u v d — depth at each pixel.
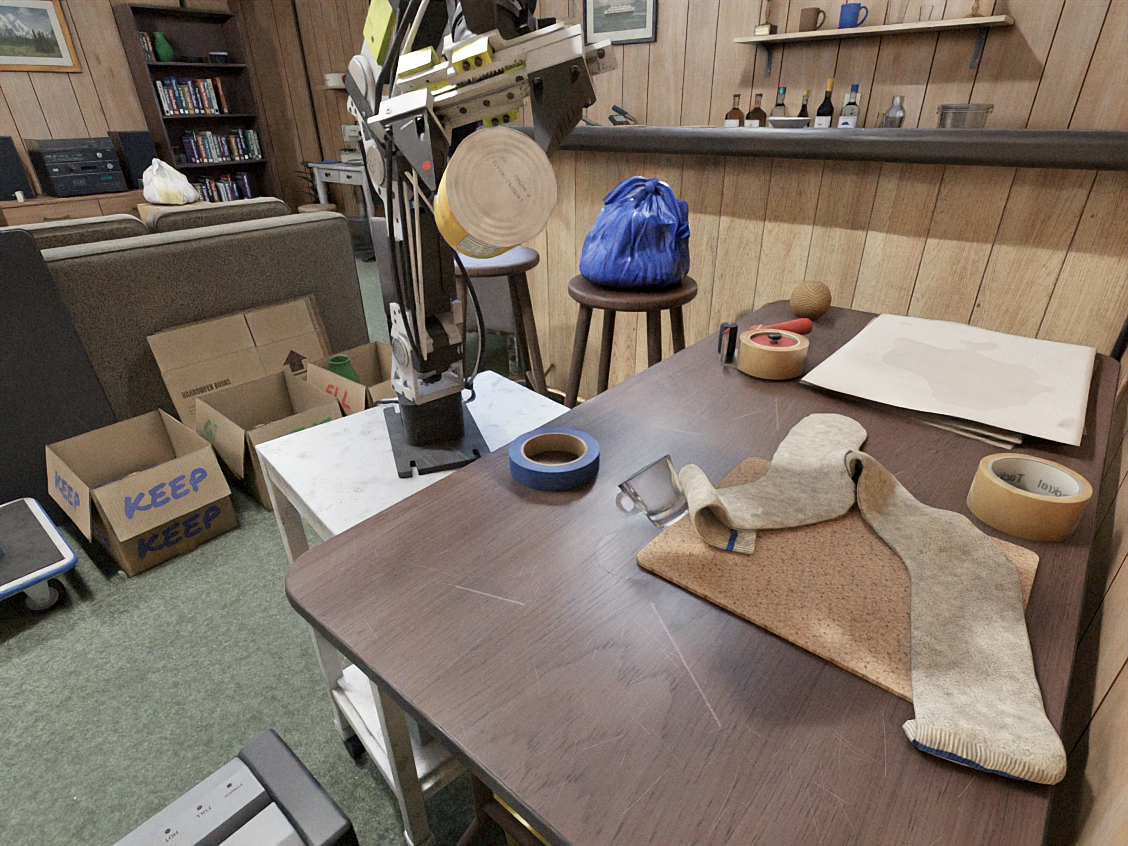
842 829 0.378
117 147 4.437
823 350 1.099
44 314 1.817
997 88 2.516
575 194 2.073
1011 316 1.406
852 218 1.545
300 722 1.291
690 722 0.445
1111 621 0.526
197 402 2.045
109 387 2.064
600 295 1.440
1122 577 0.549
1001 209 1.345
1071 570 0.580
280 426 1.897
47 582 1.556
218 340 2.223
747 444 0.803
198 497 1.736
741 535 0.616
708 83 3.257
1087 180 1.239
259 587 1.658
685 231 1.399
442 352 0.800
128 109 4.617
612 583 0.575
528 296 1.840
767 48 2.980
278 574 1.703
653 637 0.516
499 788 0.410
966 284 1.440
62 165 4.064
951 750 0.405
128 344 2.071
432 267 0.761
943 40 2.570
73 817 1.125
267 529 1.887
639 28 3.382
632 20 3.389
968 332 1.117
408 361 0.802
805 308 1.229
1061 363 0.986
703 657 0.496
